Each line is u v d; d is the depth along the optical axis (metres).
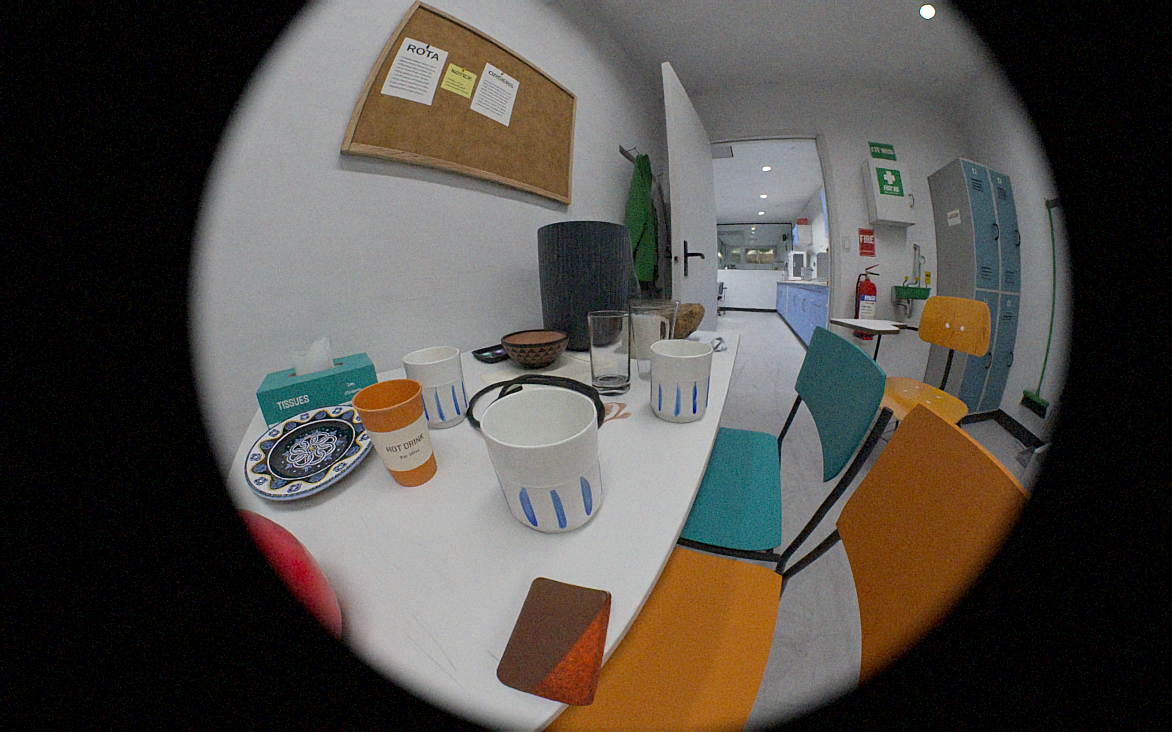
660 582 0.241
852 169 1.174
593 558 0.107
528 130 0.676
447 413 0.233
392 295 0.394
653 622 0.167
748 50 1.035
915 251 1.001
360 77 0.174
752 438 0.632
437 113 0.392
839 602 0.197
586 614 0.057
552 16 0.608
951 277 0.740
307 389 0.138
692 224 1.118
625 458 0.220
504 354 0.511
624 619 0.063
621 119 1.242
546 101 0.715
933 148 0.712
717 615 0.163
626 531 0.132
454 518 0.116
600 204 1.124
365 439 0.144
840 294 1.358
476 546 0.098
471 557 0.088
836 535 0.166
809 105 1.219
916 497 0.080
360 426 0.160
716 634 0.130
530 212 0.759
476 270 0.602
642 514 0.149
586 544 0.119
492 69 0.481
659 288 1.652
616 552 0.113
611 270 0.574
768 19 0.705
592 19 0.841
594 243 0.542
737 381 2.063
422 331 0.466
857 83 0.923
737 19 0.779
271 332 0.127
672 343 0.345
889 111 0.861
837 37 0.609
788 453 1.022
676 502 0.159
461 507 0.129
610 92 1.110
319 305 0.235
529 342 0.535
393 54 0.209
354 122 0.211
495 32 0.436
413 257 0.436
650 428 0.275
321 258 0.232
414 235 0.431
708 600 0.194
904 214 0.931
